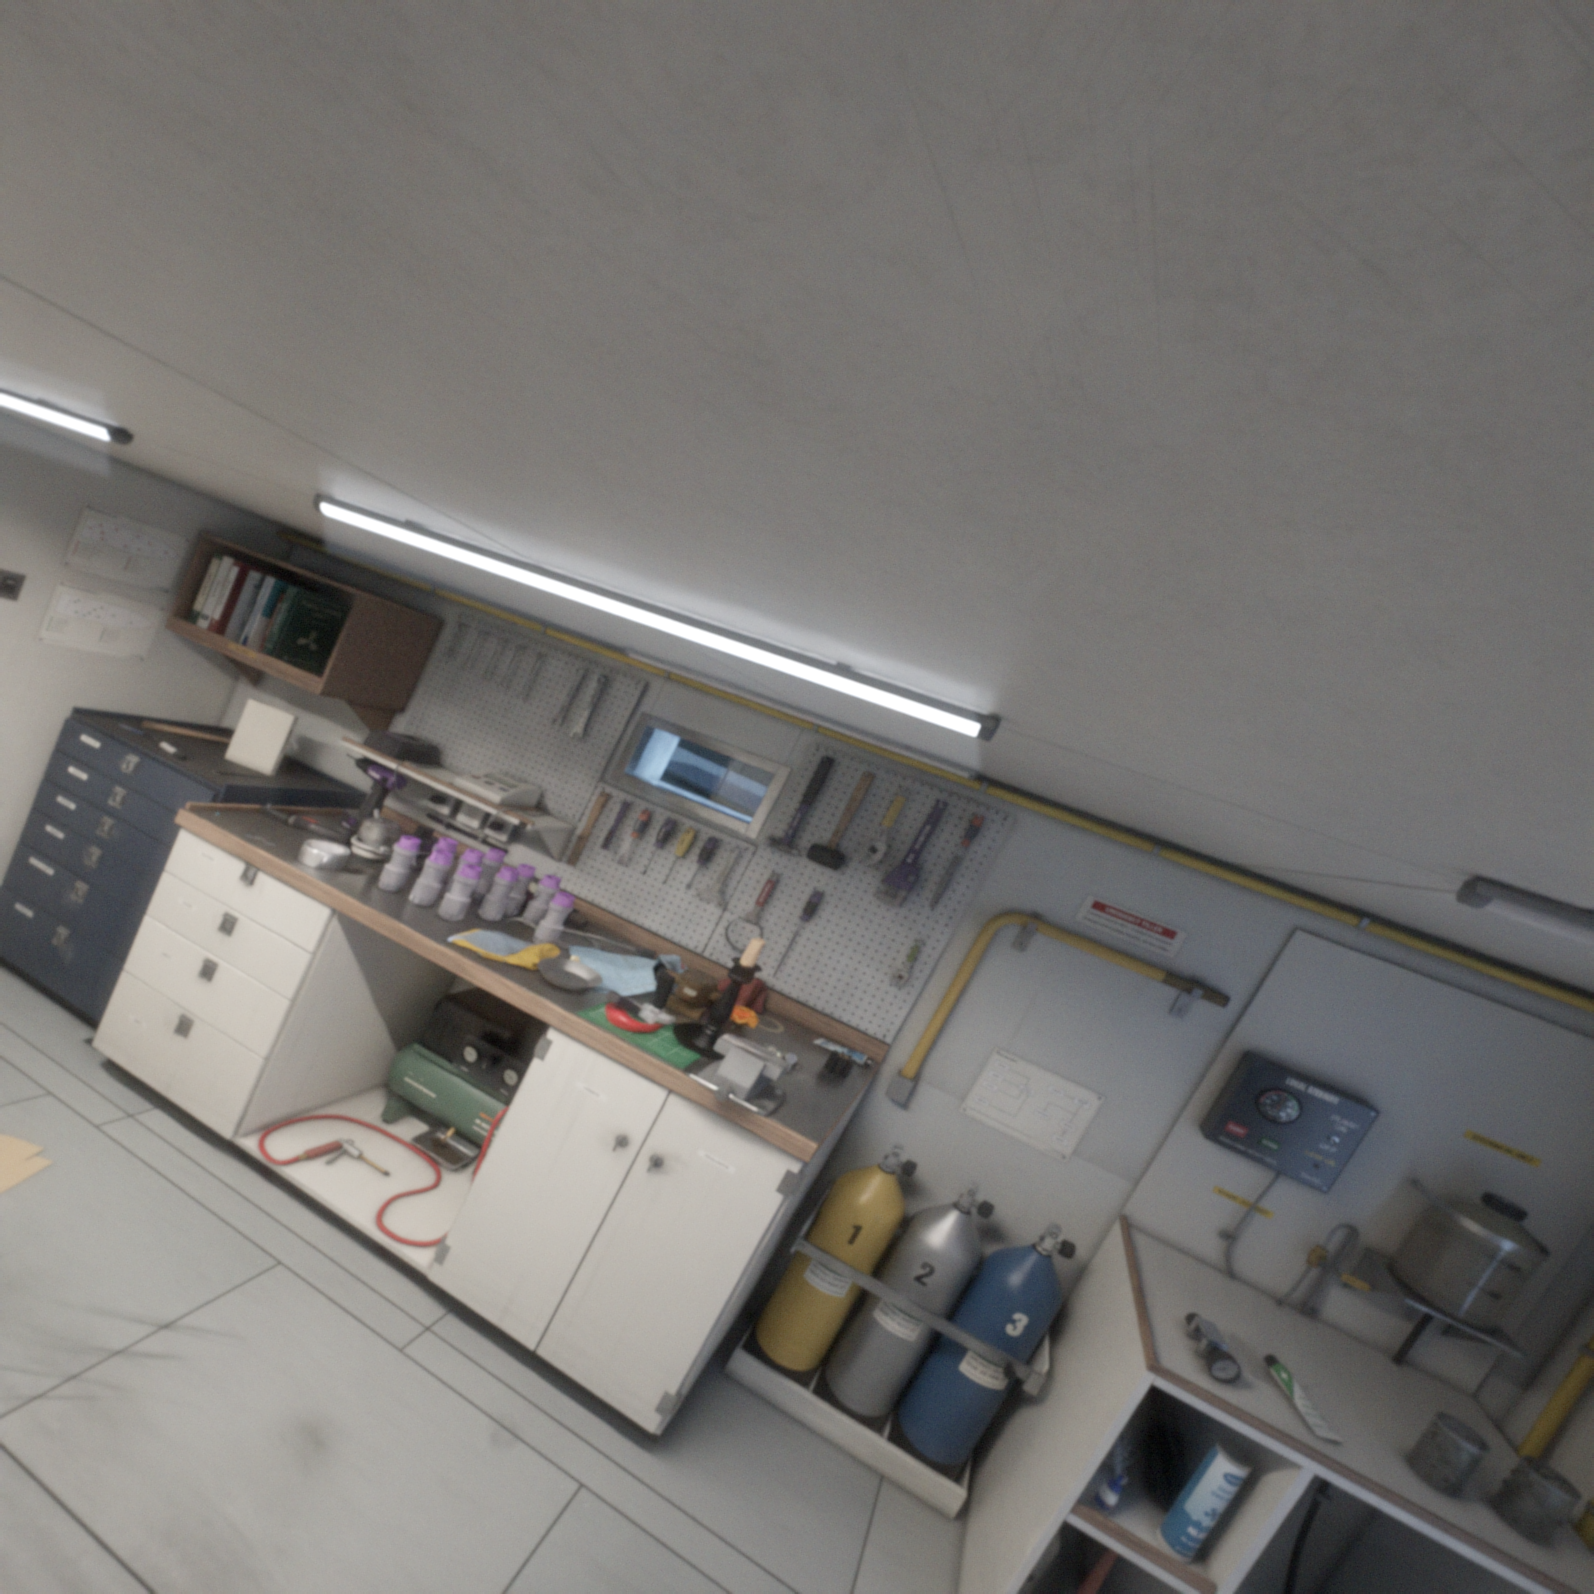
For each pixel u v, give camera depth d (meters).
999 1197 1.948
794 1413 1.845
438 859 1.923
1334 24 0.083
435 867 1.921
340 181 0.192
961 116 0.110
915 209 0.131
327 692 2.250
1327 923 1.755
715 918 2.172
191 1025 1.983
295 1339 1.595
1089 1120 1.887
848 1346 1.868
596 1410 1.682
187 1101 1.985
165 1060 2.011
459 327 0.259
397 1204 1.930
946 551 0.305
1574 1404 1.520
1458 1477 1.284
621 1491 1.534
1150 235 0.119
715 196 0.146
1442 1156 1.668
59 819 2.293
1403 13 0.079
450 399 0.349
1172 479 0.188
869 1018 2.037
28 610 2.154
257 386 0.477
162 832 2.168
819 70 0.111
